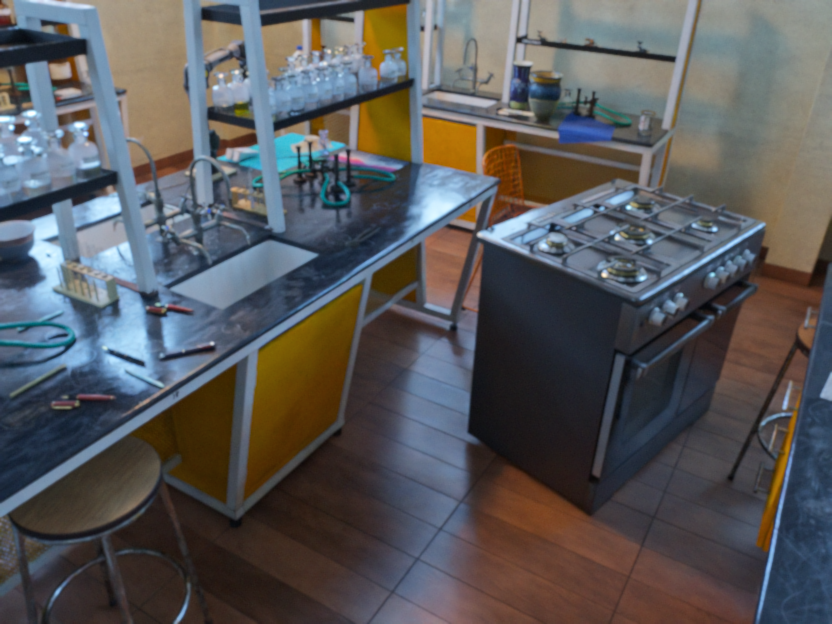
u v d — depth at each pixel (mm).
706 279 2322
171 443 2366
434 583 2198
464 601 2145
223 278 2346
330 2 2840
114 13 4789
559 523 2431
